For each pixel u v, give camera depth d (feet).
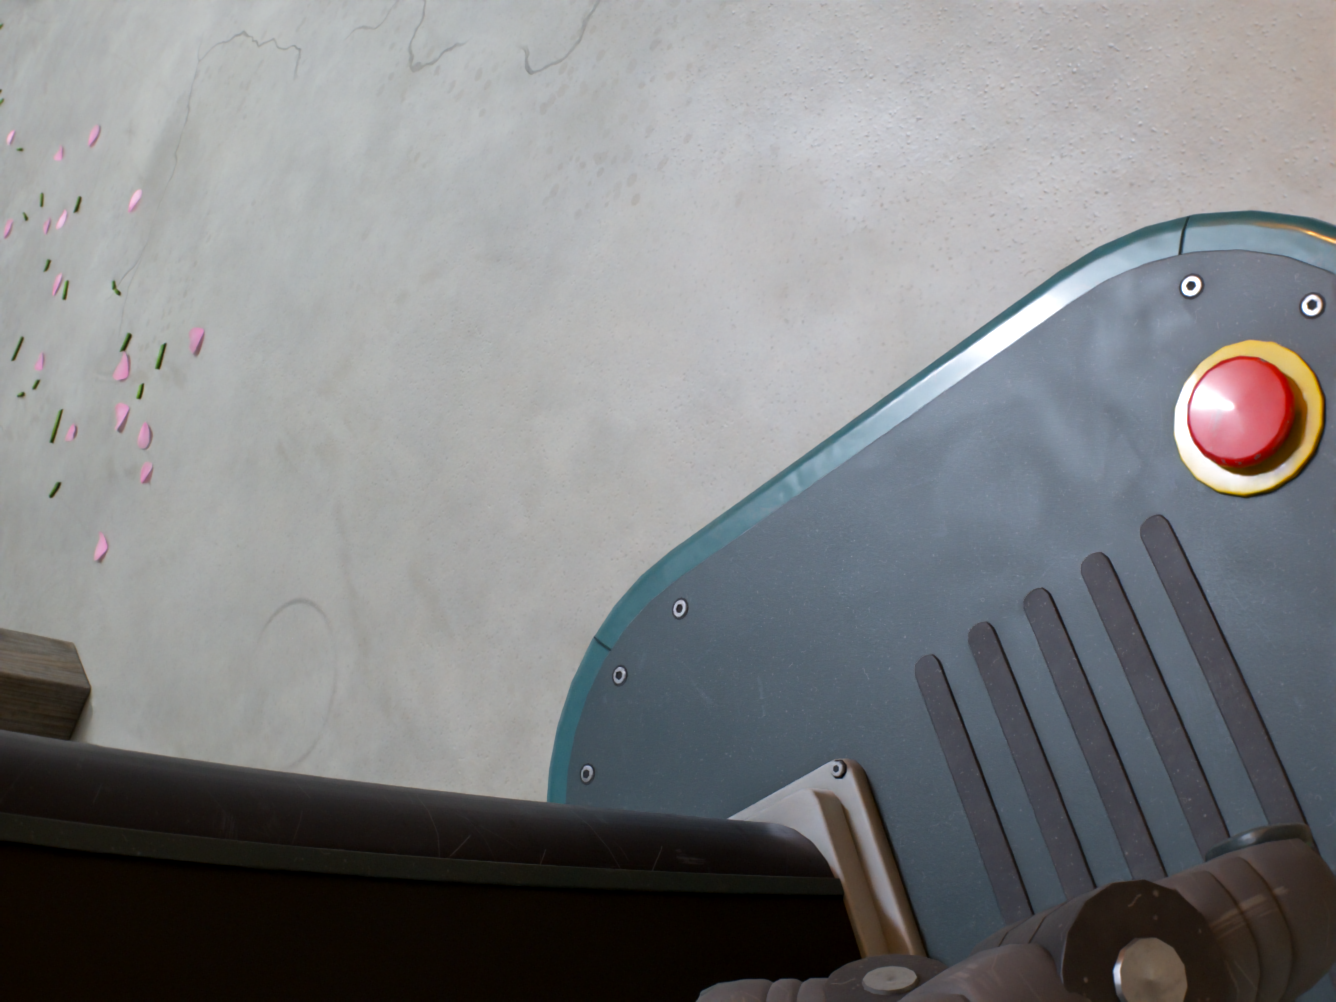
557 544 3.126
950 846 1.395
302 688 3.707
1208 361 1.315
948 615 1.463
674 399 2.978
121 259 5.377
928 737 1.444
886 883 1.409
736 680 1.639
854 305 2.700
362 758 3.449
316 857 0.953
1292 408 1.224
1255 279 1.304
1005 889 1.335
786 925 1.303
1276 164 2.147
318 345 4.063
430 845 1.047
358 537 3.679
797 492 1.646
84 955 0.780
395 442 3.660
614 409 3.100
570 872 1.131
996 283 2.484
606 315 3.194
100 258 5.559
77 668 4.714
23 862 0.783
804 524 1.624
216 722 3.992
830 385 2.695
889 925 1.393
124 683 4.481
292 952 0.897
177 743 4.134
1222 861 0.371
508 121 3.662
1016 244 2.472
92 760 0.888
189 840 0.882
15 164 6.943
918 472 1.531
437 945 0.993
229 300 4.561
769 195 2.927
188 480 4.461
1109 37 2.425
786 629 1.606
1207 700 1.246
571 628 3.032
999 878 1.343
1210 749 1.232
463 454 3.442
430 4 4.125
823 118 2.872
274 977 0.875
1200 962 0.338
